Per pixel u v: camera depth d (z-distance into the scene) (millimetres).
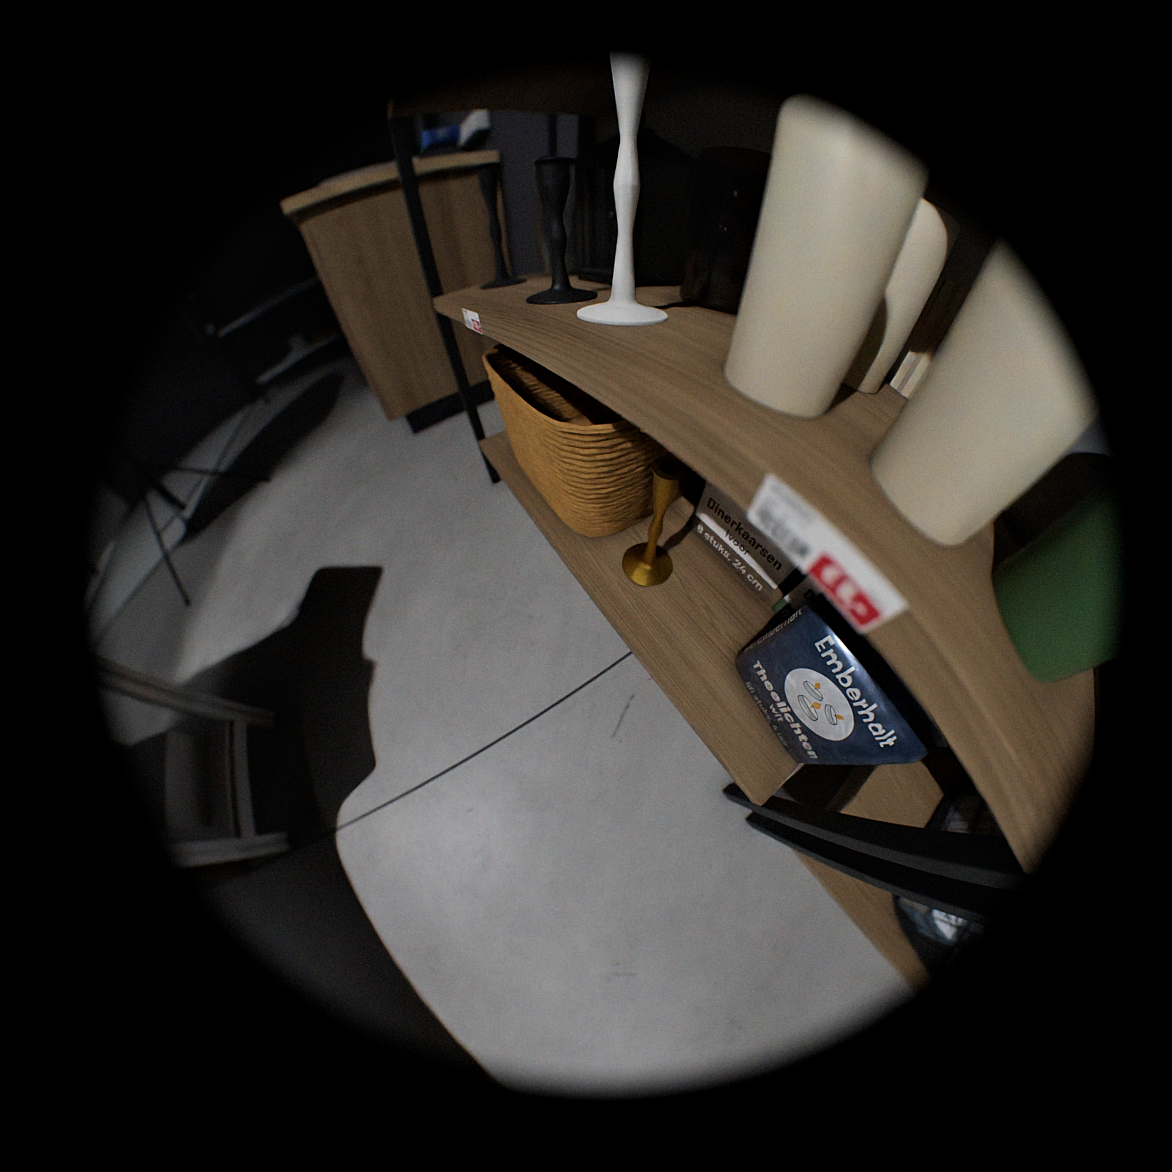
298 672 534
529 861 391
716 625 454
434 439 976
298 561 704
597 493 422
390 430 1040
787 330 102
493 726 515
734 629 451
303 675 532
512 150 351
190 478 1135
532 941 308
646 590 485
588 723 524
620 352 170
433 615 628
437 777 458
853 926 269
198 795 213
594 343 179
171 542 782
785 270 82
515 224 566
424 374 849
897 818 274
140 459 1028
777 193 59
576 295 262
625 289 201
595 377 169
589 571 503
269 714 437
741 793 395
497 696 545
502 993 239
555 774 475
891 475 101
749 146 145
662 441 155
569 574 684
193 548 752
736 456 119
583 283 345
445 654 584
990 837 60
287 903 247
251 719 381
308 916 247
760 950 280
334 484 881
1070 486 58
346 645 580
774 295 94
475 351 898
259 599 631
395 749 476
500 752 491
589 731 517
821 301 83
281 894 254
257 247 854
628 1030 200
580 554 520
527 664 579
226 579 665
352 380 1464
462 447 939
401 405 878
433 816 419
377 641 590
